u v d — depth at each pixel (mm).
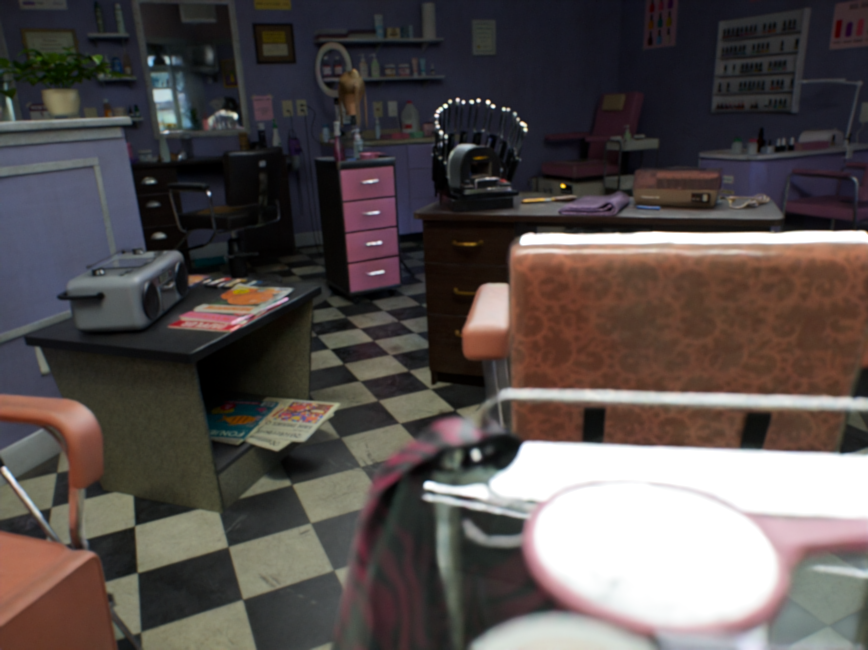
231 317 1981
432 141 5660
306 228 5913
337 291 4361
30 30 4683
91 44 4872
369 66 5754
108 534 1943
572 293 1042
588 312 1053
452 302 2698
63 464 2348
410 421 2556
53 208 2350
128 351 1807
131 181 2671
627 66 6694
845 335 1007
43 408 1122
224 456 2048
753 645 299
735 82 5568
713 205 2433
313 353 3309
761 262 976
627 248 1012
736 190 4320
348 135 5808
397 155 5542
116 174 2598
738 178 4290
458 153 2682
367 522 537
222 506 2017
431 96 6061
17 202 2222
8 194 2190
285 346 2409
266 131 5547
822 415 1076
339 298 4243
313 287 2325
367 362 3163
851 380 1047
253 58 5353
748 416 1083
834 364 1031
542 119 6604
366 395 2802
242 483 2105
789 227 5336
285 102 5542
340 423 2564
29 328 2291
